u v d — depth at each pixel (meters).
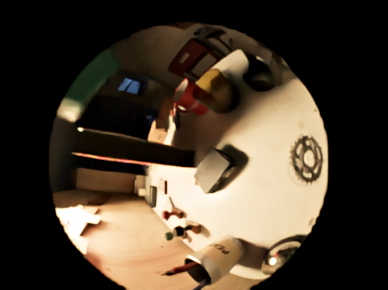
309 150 0.054
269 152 0.113
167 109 1.051
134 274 0.081
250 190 0.133
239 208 0.143
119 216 0.389
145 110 2.753
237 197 0.150
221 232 0.160
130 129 3.788
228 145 0.181
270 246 0.072
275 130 0.104
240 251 0.101
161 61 1.187
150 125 2.789
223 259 0.084
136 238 0.243
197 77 1.569
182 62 0.989
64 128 0.577
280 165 0.097
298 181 0.069
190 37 0.631
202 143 0.251
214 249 0.106
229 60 0.170
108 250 0.127
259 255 0.079
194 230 0.204
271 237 0.079
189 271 0.094
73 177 0.623
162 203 0.455
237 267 0.098
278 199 0.091
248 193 0.135
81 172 0.692
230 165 0.146
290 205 0.073
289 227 0.061
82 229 0.125
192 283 0.084
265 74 0.096
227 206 0.164
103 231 0.208
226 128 0.188
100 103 1.895
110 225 0.272
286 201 0.080
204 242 0.190
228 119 0.185
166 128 0.525
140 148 0.183
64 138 0.660
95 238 0.144
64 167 0.759
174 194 0.352
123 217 0.390
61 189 0.560
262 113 0.121
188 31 0.459
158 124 0.504
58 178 0.497
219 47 0.808
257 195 0.121
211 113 0.232
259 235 0.098
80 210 0.234
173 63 0.998
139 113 2.866
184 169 0.312
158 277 0.095
